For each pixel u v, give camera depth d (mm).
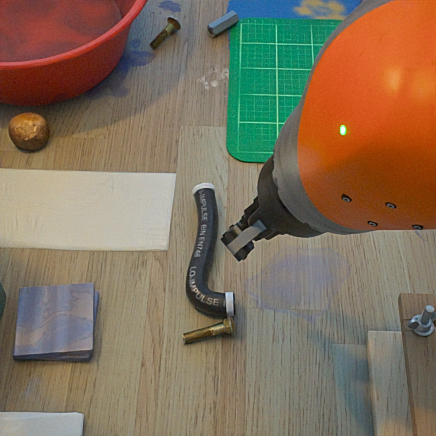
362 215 451
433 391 703
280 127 983
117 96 1020
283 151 511
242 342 808
